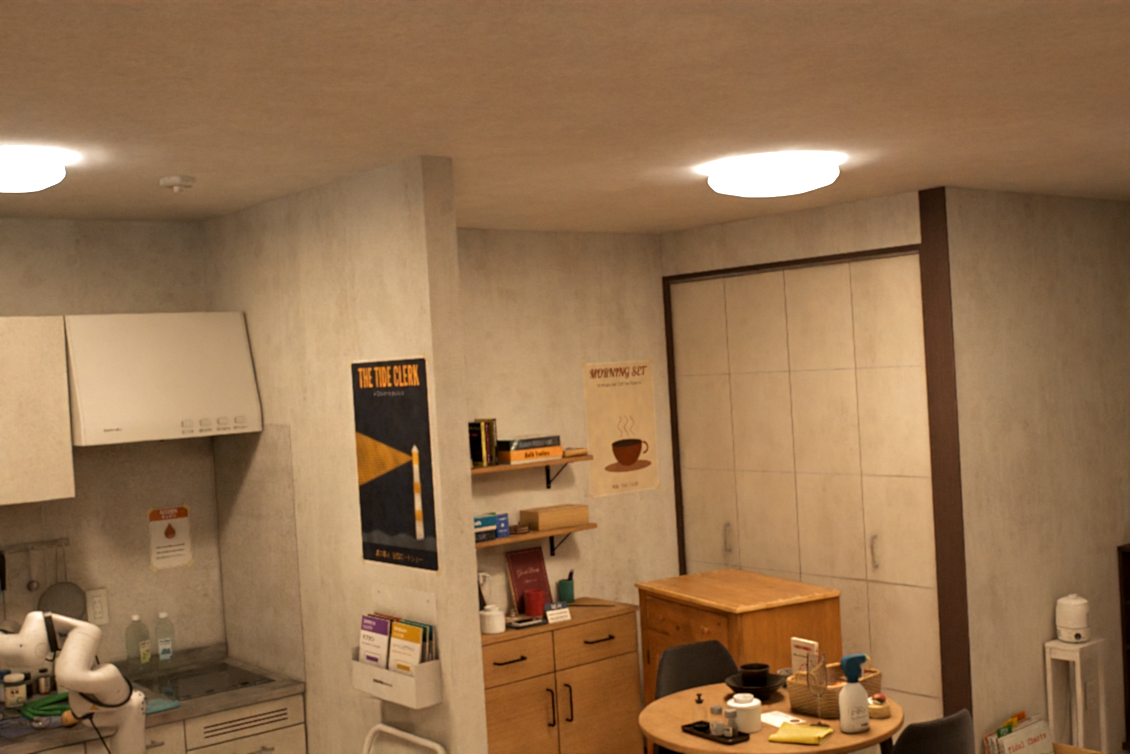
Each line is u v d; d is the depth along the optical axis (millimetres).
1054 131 3606
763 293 5493
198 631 4470
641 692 5791
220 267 4410
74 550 4206
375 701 3743
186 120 2771
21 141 2879
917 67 2671
